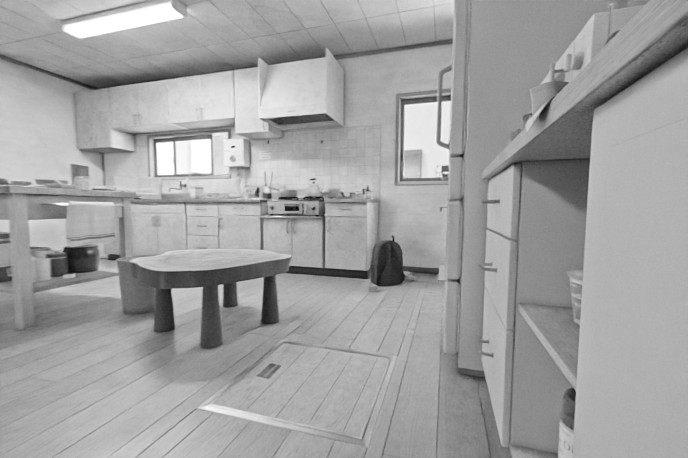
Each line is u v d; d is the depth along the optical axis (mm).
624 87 321
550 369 828
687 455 218
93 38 3469
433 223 3625
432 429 1089
